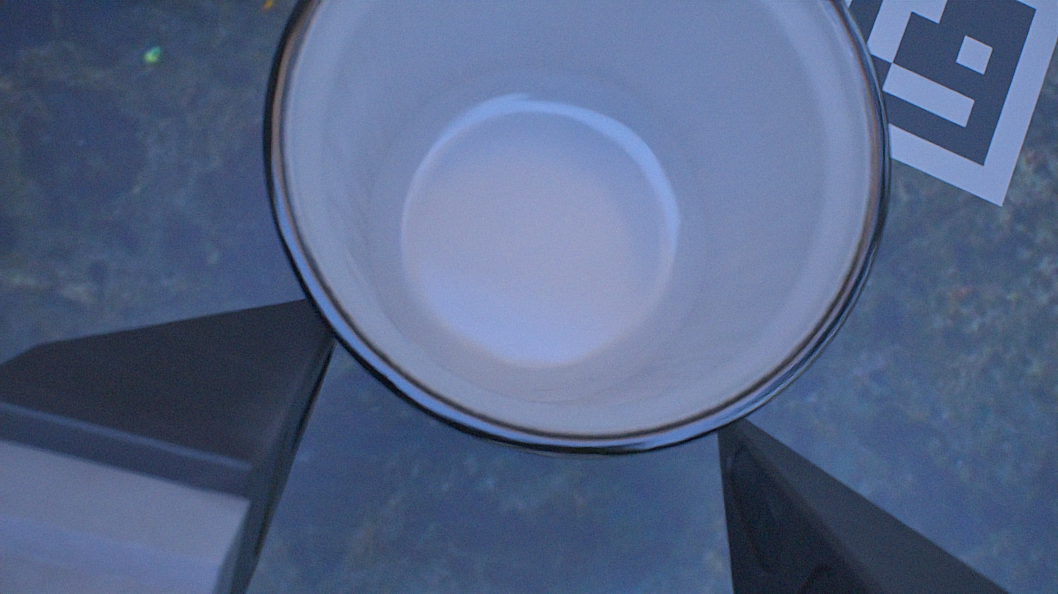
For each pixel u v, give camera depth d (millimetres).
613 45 164
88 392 73
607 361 180
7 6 183
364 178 160
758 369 113
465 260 181
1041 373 197
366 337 105
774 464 121
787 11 123
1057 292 200
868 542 102
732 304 147
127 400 74
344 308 106
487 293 180
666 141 184
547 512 181
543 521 181
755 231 149
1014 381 196
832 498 114
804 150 130
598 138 187
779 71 131
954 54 205
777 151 140
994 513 191
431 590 176
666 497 184
